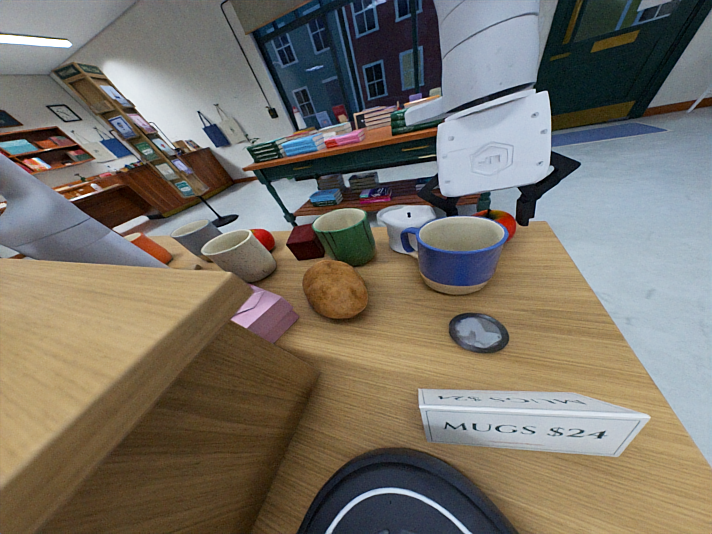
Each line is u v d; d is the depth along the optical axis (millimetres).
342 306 229
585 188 1531
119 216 3415
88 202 3111
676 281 858
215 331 80
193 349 73
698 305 772
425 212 310
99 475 75
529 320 211
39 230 260
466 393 164
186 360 71
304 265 379
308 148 1358
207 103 3565
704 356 657
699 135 1775
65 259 287
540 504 124
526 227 325
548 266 258
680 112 2267
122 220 3449
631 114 2423
